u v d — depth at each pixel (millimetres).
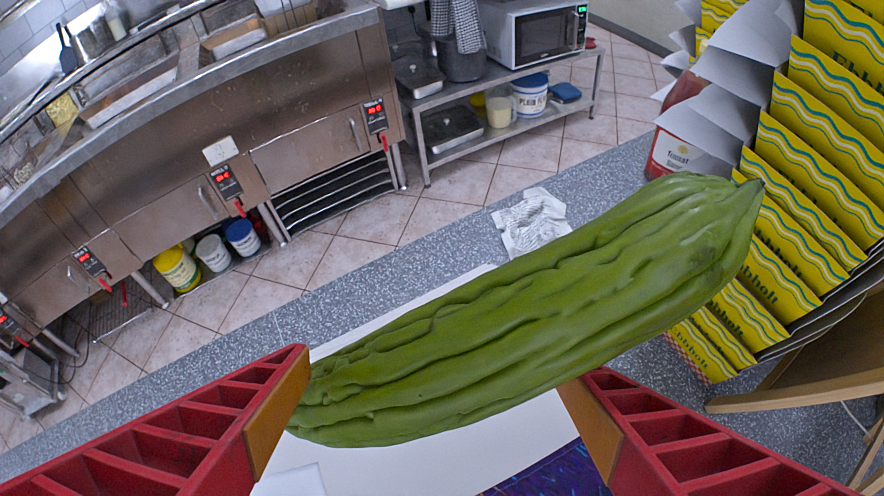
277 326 493
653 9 2507
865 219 162
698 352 376
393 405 101
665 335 430
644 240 79
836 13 125
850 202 169
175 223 1338
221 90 1125
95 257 1195
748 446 63
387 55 1356
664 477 59
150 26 1152
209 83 1076
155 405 426
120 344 1493
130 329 1543
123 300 1440
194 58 1178
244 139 1289
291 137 1387
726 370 339
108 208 1126
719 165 296
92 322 1522
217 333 1506
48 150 999
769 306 273
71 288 1194
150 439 62
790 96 183
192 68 1108
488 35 1698
